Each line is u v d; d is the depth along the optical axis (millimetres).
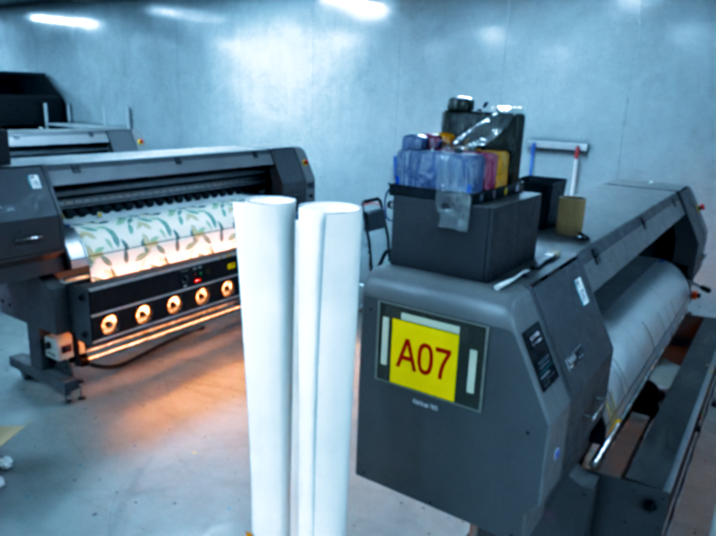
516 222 1632
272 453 1463
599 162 4771
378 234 6045
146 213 4202
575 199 2117
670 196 3209
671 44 4351
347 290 1286
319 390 1328
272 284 1350
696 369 2731
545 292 1602
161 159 4177
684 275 3411
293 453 1745
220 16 6641
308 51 6090
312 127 6242
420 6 5344
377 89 5739
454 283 1538
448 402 1552
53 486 2970
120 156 4093
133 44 7506
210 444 3369
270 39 6324
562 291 1692
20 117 8026
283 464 1485
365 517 2830
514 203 1595
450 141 1726
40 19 8469
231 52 6652
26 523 2714
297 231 1574
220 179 4910
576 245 2008
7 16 8902
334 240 1236
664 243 3730
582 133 4800
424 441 1620
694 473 3262
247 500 2919
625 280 3012
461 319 1488
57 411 3652
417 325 1560
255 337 1383
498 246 1557
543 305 1570
